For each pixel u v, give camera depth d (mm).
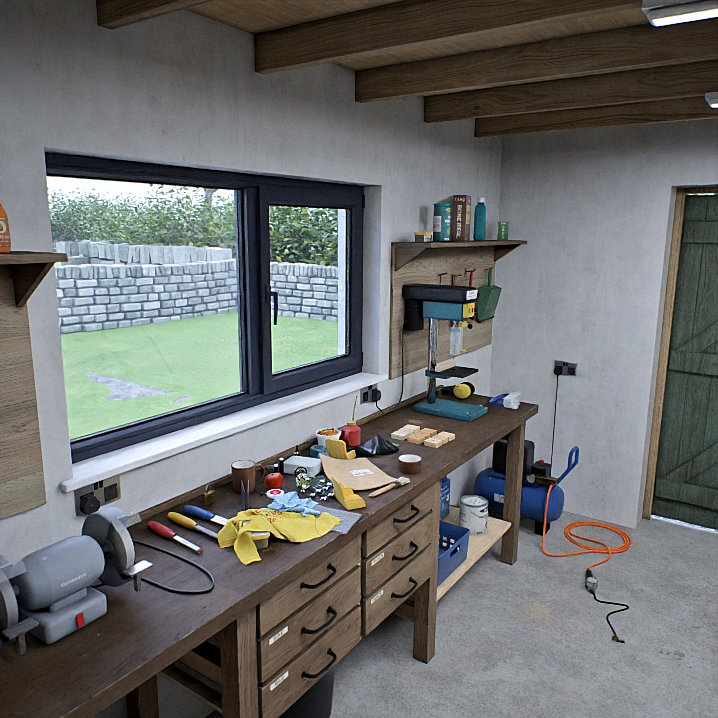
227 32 2043
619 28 2035
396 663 2647
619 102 2619
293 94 2334
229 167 2119
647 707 2414
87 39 1660
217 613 1490
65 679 1269
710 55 1911
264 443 2435
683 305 3717
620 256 3659
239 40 2089
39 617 1381
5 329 1558
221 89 2051
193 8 1889
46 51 1577
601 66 2083
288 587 1765
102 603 1462
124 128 1780
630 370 3729
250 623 1663
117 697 1271
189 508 1990
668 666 2642
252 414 2401
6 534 1641
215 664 1862
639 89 2561
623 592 3181
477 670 2609
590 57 2098
